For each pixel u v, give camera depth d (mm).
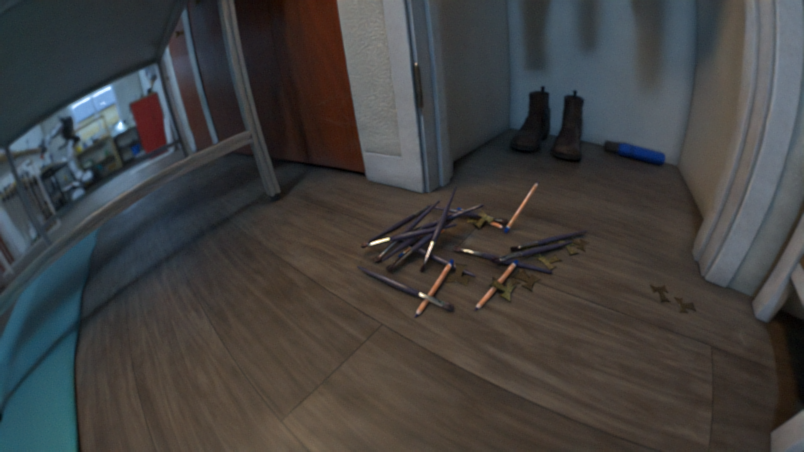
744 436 113
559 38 781
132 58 775
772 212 189
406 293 405
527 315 345
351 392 285
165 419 235
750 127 189
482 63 789
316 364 318
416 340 337
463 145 842
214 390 282
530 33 836
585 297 352
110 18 344
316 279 449
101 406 222
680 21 445
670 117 669
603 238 453
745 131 202
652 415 195
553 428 221
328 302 404
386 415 260
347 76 618
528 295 373
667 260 378
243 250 548
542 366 282
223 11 411
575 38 744
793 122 106
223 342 348
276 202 729
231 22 445
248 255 530
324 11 532
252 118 600
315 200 702
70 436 148
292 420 256
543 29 796
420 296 386
